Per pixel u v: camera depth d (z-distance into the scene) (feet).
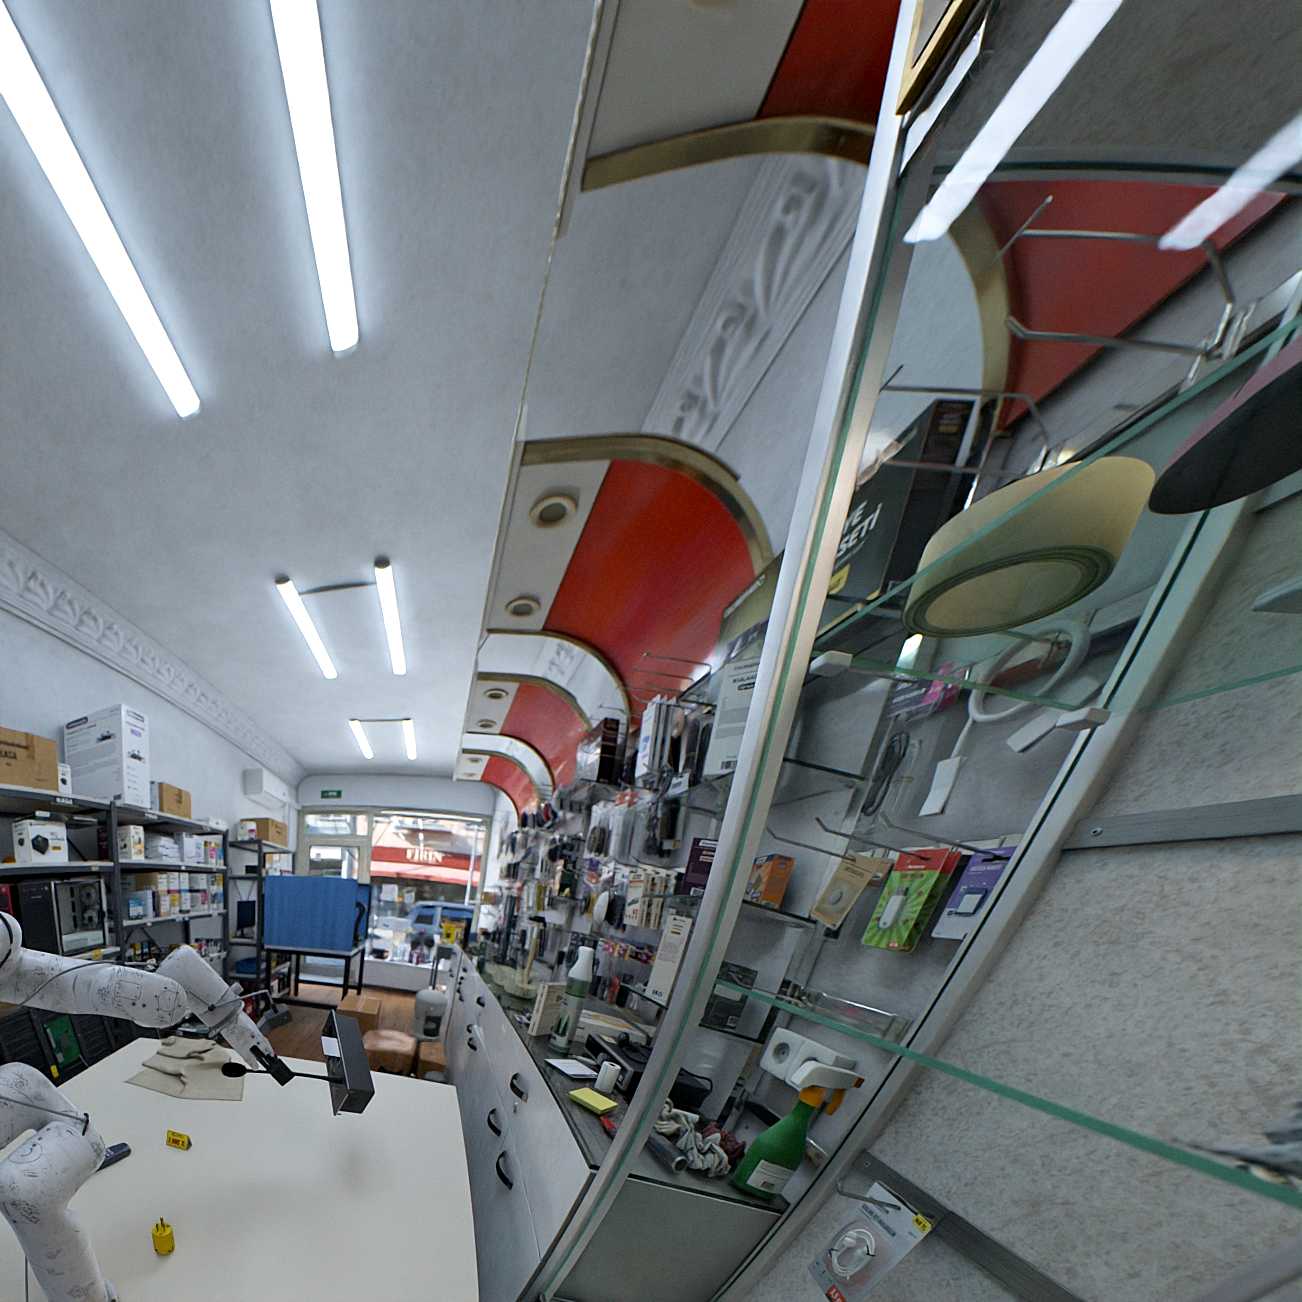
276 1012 2.365
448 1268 2.349
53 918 5.587
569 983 2.834
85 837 7.104
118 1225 2.672
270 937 12.867
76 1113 1.806
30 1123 1.750
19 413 1.555
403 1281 2.286
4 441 1.770
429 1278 2.294
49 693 5.096
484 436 1.718
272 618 5.266
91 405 1.597
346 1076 2.624
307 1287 2.273
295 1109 4.017
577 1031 3.331
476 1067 5.342
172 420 1.809
